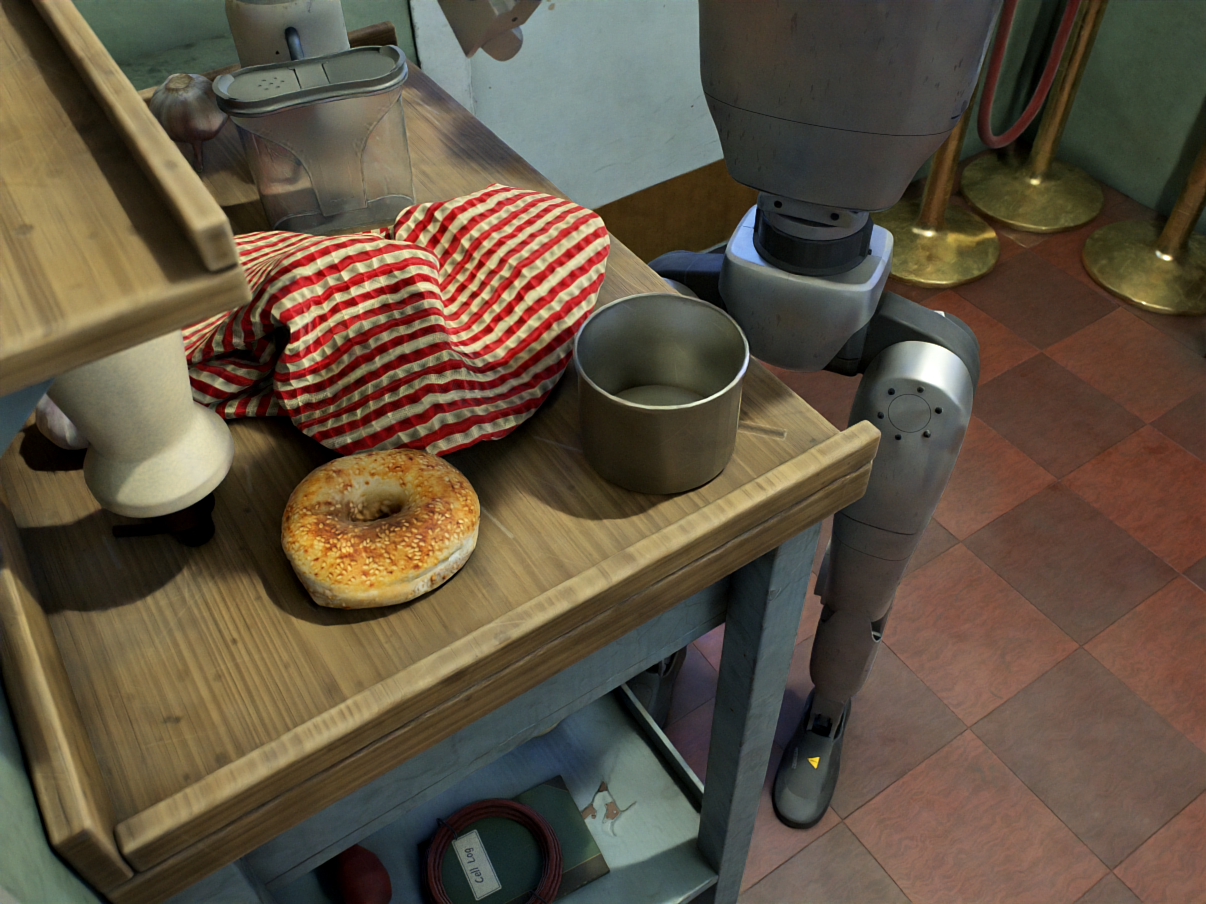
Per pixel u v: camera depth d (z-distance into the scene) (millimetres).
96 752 449
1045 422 1769
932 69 659
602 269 621
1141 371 1853
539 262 600
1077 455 1715
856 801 1313
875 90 677
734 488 546
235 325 555
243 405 582
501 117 1621
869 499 903
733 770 791
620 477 540
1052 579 1544
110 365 406
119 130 330
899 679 1433
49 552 525
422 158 779
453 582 508
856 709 1402
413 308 559
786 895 1235
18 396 321
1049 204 2161
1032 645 1466
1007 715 1392
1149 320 1949
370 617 494
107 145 337
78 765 402
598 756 1022
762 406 588
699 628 672
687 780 988
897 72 663
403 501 512
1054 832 1281
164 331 290
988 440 1743
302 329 550
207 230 279
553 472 556
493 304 599
